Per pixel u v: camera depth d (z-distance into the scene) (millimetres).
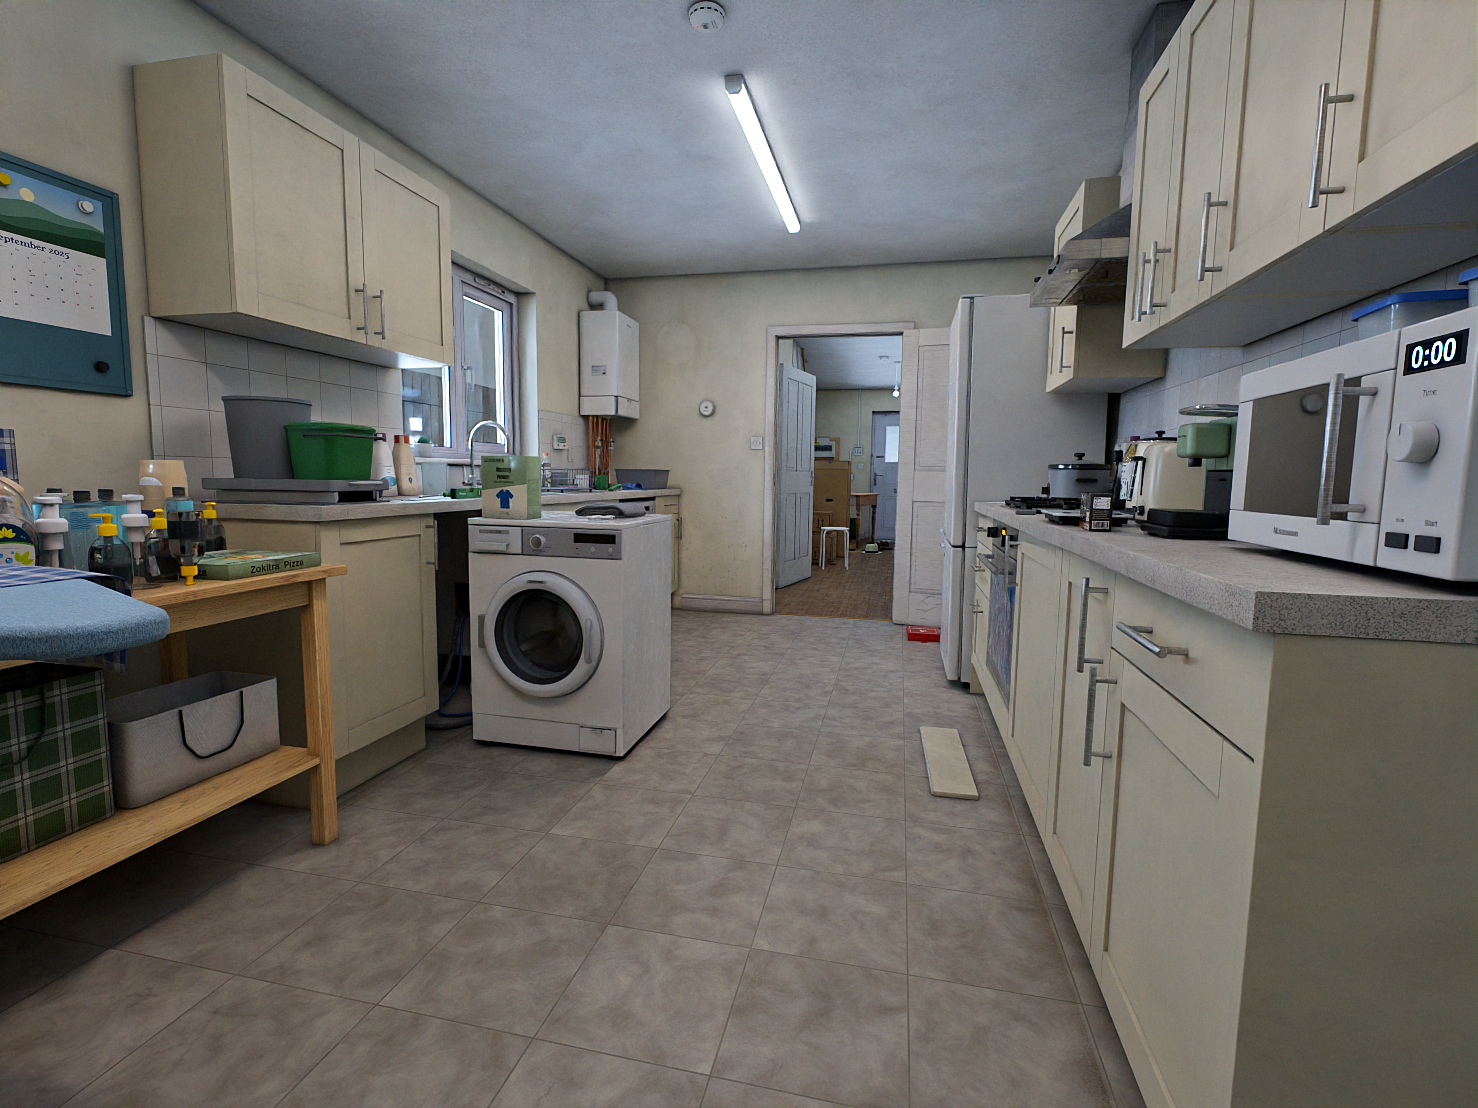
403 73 2517
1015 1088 1162
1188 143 1622
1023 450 3185
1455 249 1135
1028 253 4420
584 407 4801
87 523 1429
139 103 1992
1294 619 672
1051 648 1643
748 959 1463
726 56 2387
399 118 2838
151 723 1581
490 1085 1153
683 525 5192
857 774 2381
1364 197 975
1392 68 938
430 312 2804
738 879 1752
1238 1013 720
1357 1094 701
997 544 2595
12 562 1203
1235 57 1385
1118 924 1124
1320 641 670
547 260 4317
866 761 2491
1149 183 1878
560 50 2366
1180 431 1320
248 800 2132
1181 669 898
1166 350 2543
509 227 3893
